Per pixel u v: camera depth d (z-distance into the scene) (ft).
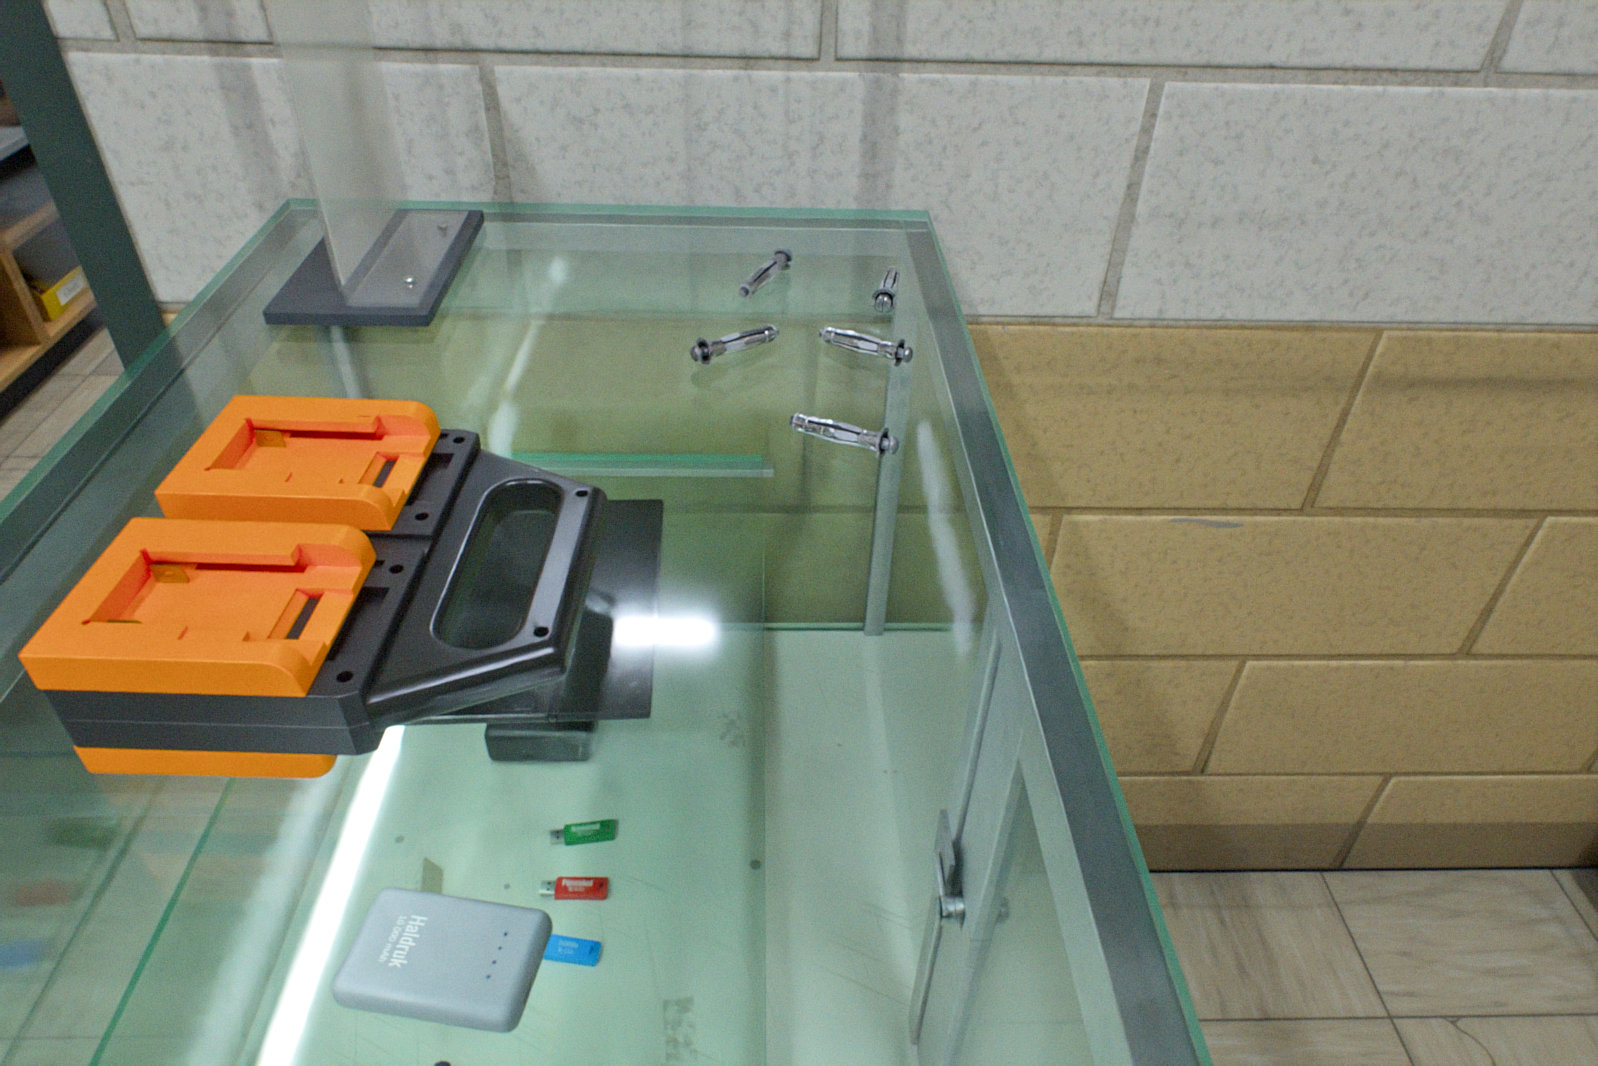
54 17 2.454
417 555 1.342
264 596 1.251
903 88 2.613
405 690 1.193
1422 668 3.988
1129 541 3.550
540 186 2.737
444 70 2.554
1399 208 2.848
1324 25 2.550
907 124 2.668
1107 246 2.890
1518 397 3.241
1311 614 3.792
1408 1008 4.318
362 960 1.775
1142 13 2.519
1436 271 2.968
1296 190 2.807
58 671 1.129
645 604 2.555
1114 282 2.968
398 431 1.524
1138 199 2.817
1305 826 4.606
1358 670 3.984
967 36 2.538
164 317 2.938
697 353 2.017
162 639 1.140
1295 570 3.656
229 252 2.823
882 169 2.737
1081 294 2.978
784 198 2.777
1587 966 4.491
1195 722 4.149
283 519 1.371
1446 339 3.106
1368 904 4.693
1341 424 3.294
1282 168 2.769
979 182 2.767
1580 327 3.104
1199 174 2.772
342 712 1.165
